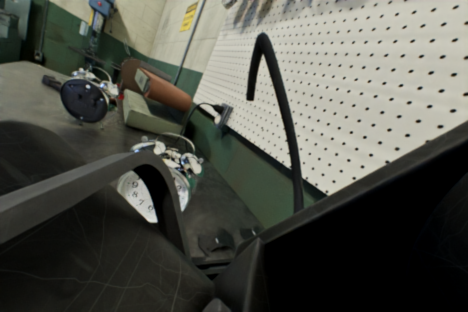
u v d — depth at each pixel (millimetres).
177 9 1684
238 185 547
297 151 63
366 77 312
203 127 801
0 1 1436
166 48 1717
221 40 780
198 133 827
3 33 1462
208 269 105
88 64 2063
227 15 783
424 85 253
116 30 2160
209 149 722
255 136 497
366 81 311
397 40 288
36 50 1864
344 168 310
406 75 271
